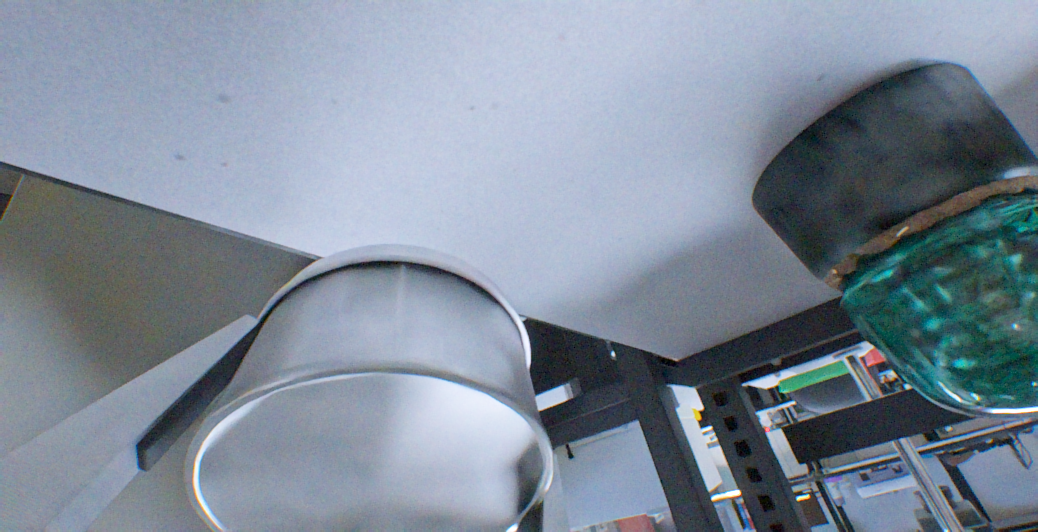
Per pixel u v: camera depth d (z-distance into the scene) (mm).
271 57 80
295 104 90
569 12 86
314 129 96
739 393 423
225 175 101
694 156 140
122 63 73
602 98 109
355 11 76
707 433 3254
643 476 648
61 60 70
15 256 459
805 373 930
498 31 86
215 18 71
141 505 449
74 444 56
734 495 2905
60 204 518
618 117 116
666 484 504
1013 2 109
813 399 2040
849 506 2877
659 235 184
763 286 287
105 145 86
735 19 97
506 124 109
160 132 87
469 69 93
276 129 94
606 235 173
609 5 87
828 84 123
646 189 150
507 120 108
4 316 430
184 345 561
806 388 2075
